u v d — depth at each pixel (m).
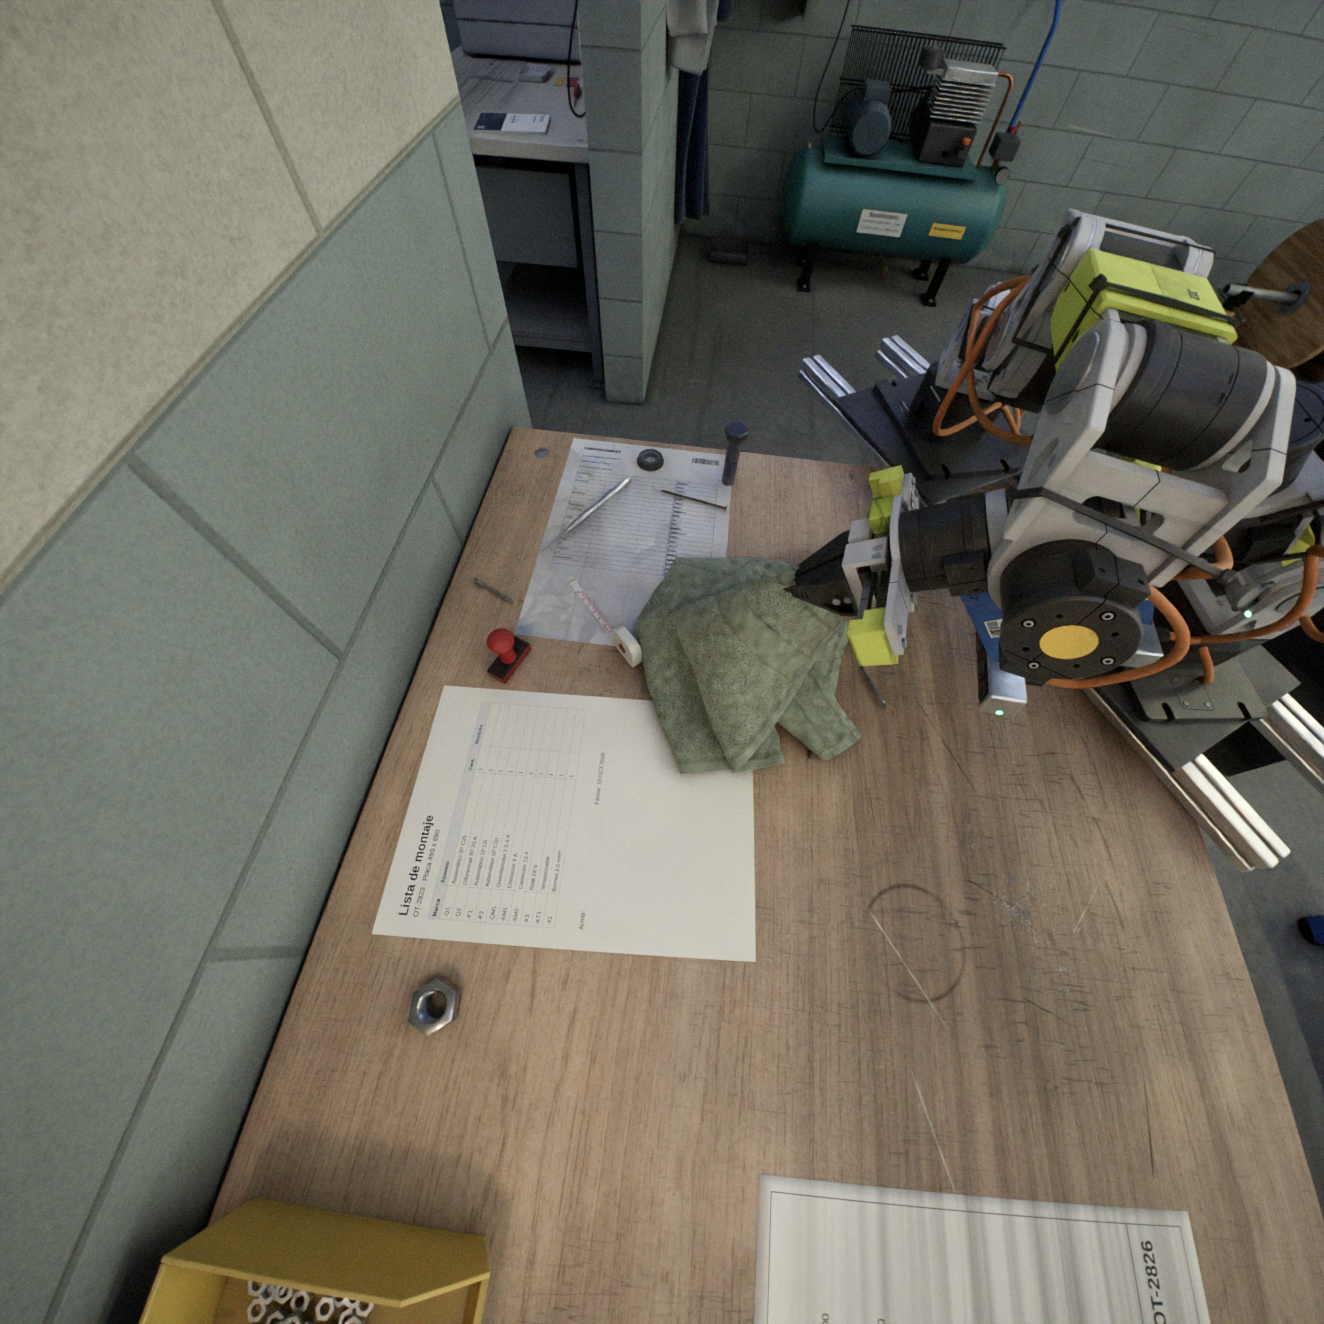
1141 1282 0.310
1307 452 0.277
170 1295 0.256
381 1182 0.325
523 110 1.602
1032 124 2.285
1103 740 0.497
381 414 0.410
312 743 0.374
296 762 0.360
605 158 1.425
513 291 2.148
